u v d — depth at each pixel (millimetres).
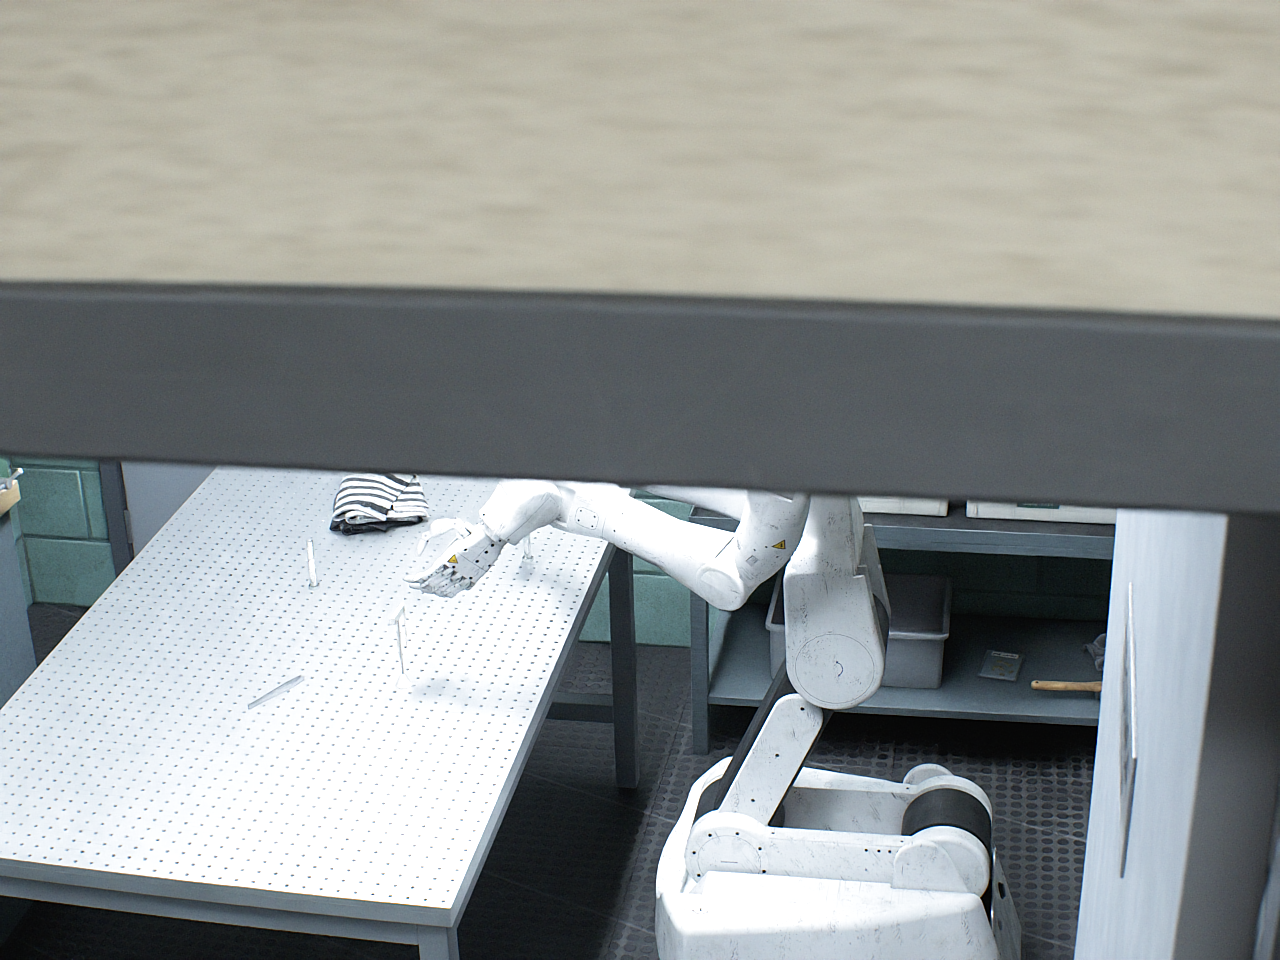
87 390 524
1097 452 481
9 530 3580
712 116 476
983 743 4340
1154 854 950
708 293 494
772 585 4676
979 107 463
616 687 4084
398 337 501
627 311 488
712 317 484
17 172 514
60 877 2716
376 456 516
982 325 473
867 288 487
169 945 3710
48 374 524
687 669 4694
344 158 497
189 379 517
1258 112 451
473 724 3057
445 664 3238
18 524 4980
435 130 490
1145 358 469
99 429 528
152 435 526
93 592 5034
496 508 3071
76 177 512
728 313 483
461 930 3754
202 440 524
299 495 3891
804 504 2811
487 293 497
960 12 455
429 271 505
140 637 3345
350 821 2808
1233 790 757
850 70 465
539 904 3829
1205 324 464
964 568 4570
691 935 3137
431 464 514
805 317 480
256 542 3693
